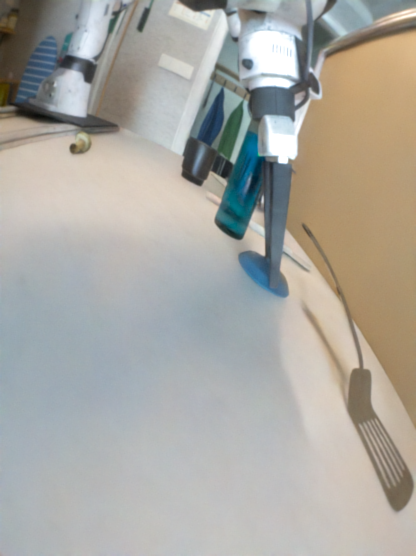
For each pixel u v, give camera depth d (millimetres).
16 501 52
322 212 670
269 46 206
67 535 56
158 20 1214
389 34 390
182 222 355
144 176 458
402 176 369
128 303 171
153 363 143
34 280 135
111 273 186
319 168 736
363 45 532
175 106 1476
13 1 811
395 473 150
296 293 375
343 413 192
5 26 846
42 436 78
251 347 205
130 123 1498
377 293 402
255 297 285
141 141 846
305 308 345
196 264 273
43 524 53
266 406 160
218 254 328
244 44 224
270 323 255
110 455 90
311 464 134
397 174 385
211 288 249
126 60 1315
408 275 328
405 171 361
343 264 530
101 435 95
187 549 74
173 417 122
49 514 57
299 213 810
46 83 486
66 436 85
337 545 89
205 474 105
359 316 439
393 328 341
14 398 80
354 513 109
